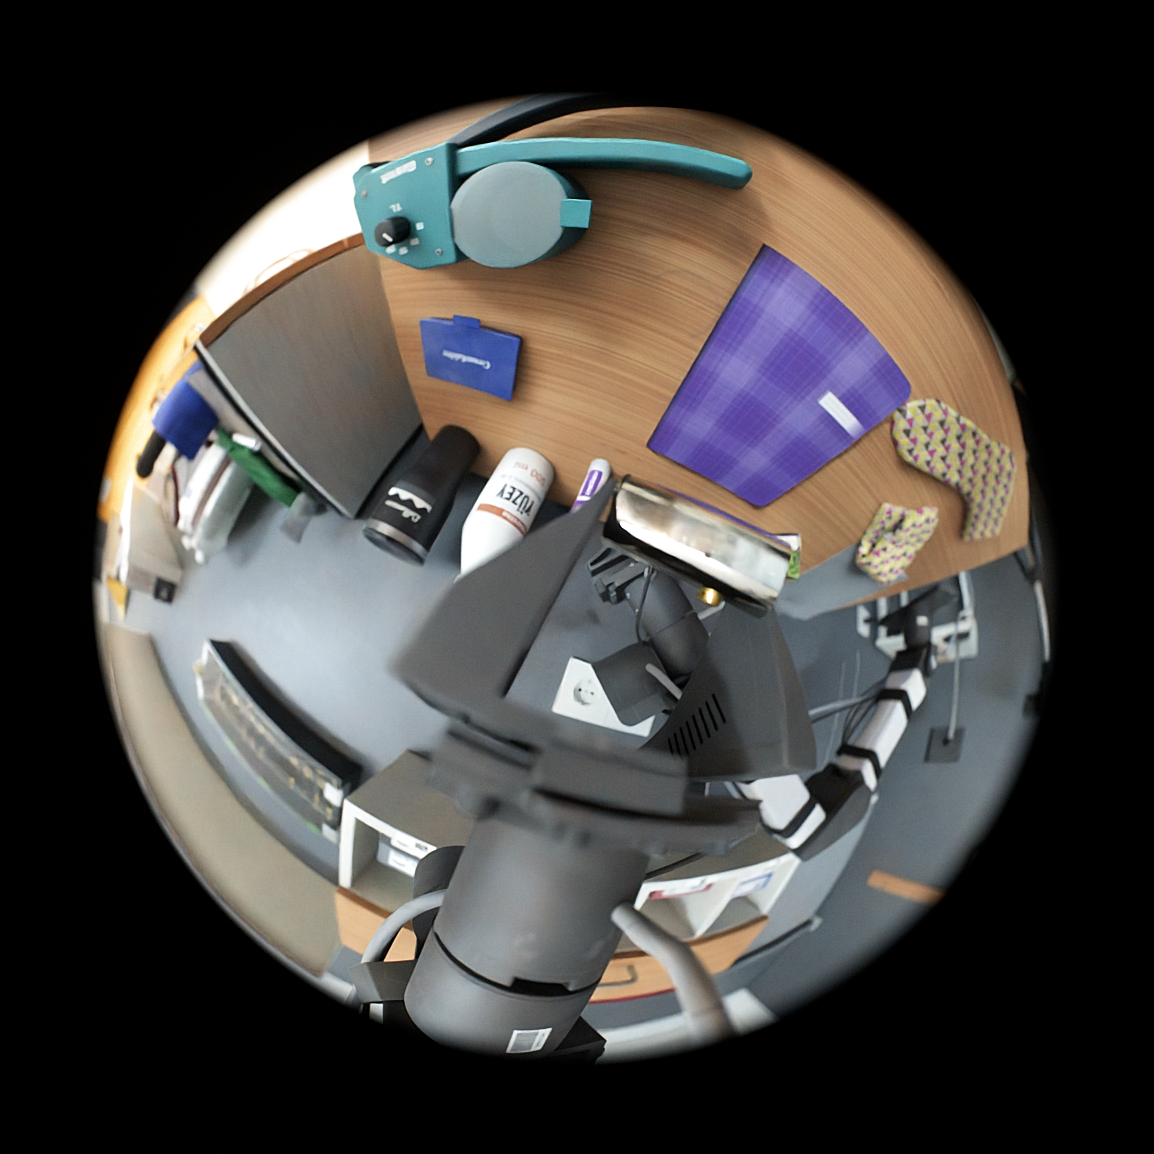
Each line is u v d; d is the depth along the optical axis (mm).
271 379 102
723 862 191
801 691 62
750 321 98
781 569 69
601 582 268
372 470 343
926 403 52
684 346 141
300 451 190
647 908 200
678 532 80
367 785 174
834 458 157
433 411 282
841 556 250
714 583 78
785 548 70
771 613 78
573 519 70
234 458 143
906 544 152
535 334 165
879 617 481
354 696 297
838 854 295
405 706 313
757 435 178
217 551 259
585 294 124
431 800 211
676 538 80
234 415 91
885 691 207
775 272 59
